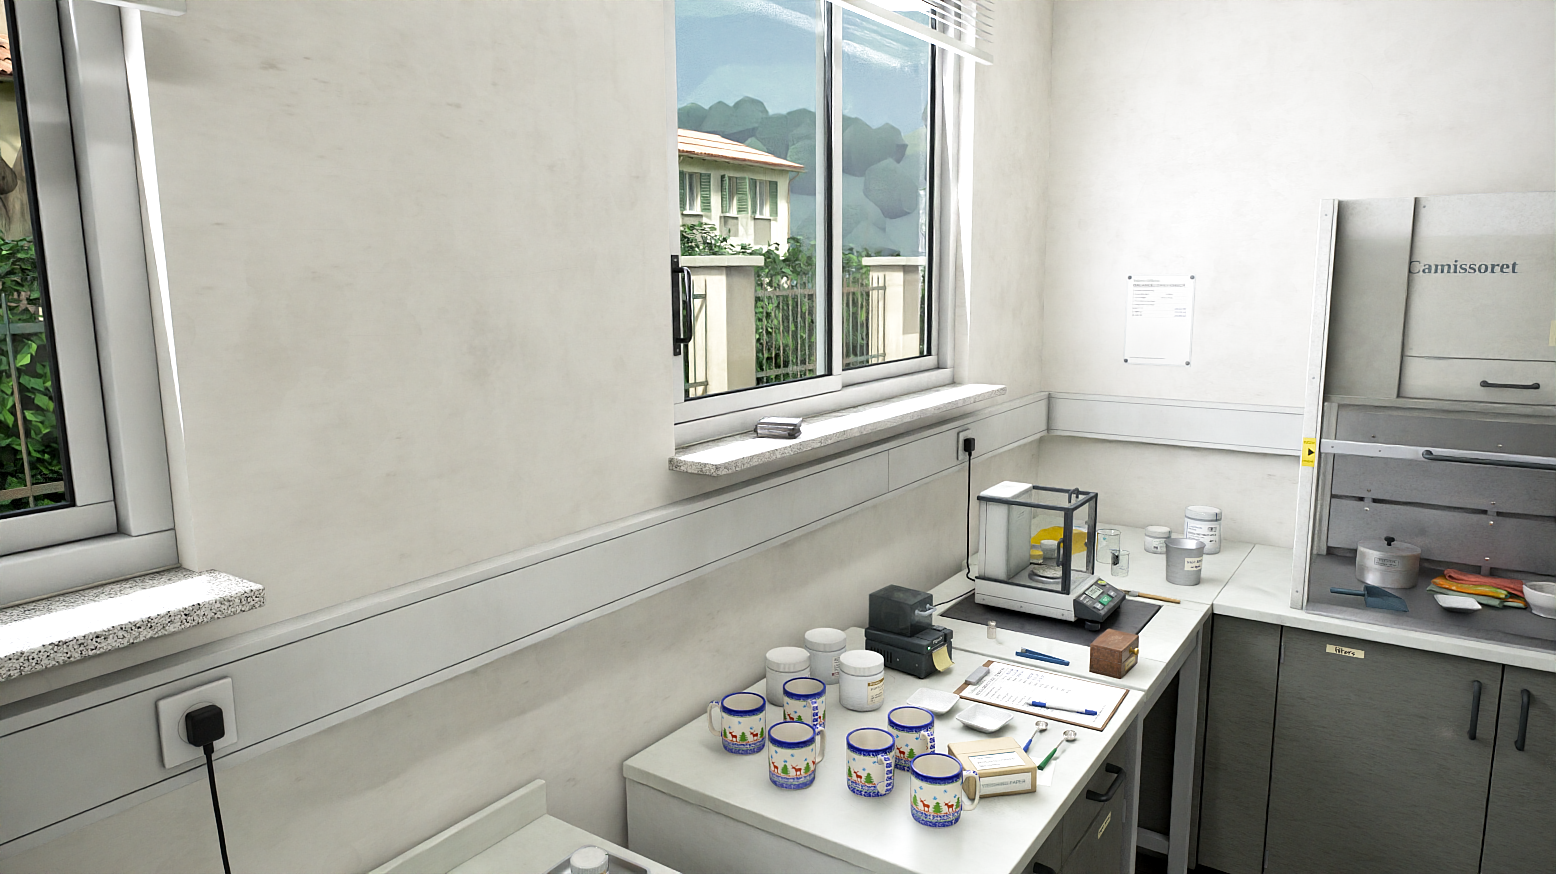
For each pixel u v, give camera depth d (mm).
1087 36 3355
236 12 1191
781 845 1666
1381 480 2947
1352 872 2610
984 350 3156
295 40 1253
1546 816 2348
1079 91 3395
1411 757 2494
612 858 1521
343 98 1312
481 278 1521
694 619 2032
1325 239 2475
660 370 1881
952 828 1622
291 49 1250
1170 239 3293
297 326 1287
